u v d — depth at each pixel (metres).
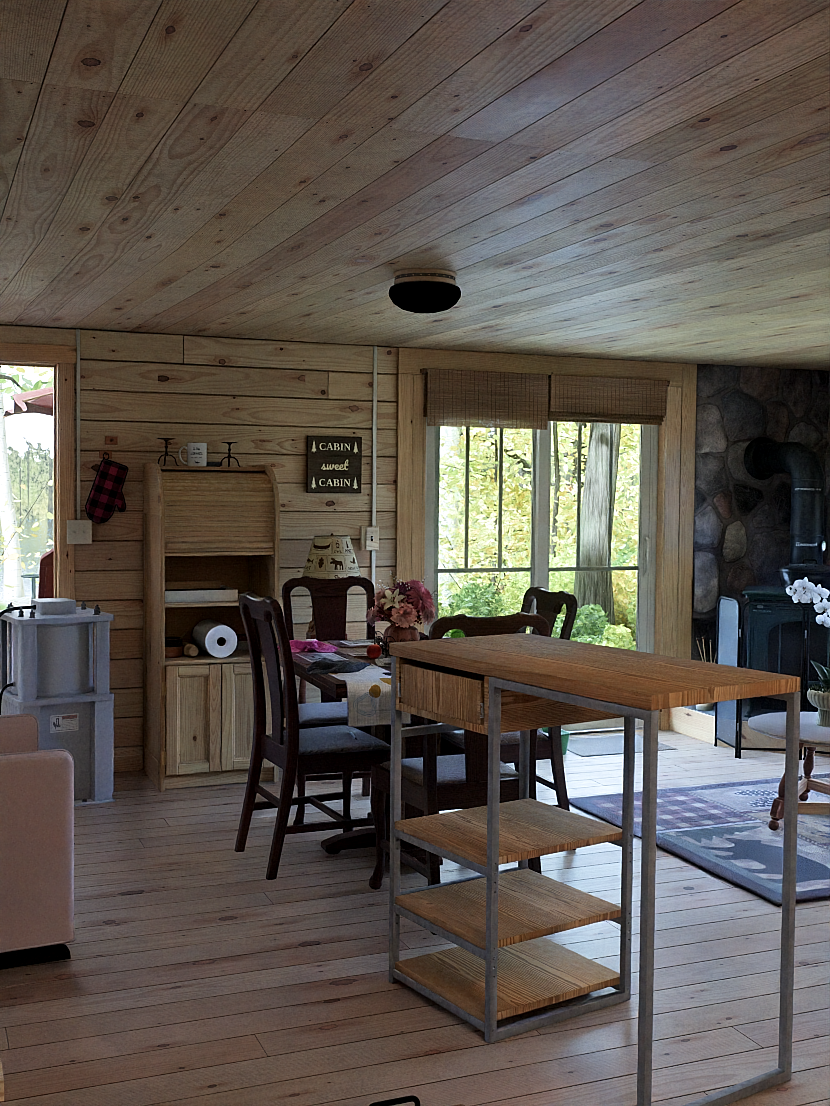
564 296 4.802
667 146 2.702
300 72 2.246
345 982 3.518
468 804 4.029
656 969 3.638
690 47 2.099
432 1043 3.137
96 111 2.492
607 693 2.753
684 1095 2.882
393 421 6.571
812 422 7.597
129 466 6.056
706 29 2.017
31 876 3.532
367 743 4.600
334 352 6.429
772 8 1.927
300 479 6.391
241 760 5.824
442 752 4.817
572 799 5.593
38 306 5.215
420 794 4.015
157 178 3.029
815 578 6.709
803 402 7.546
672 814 5.347
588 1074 2.978
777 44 2.081
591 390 6.928
